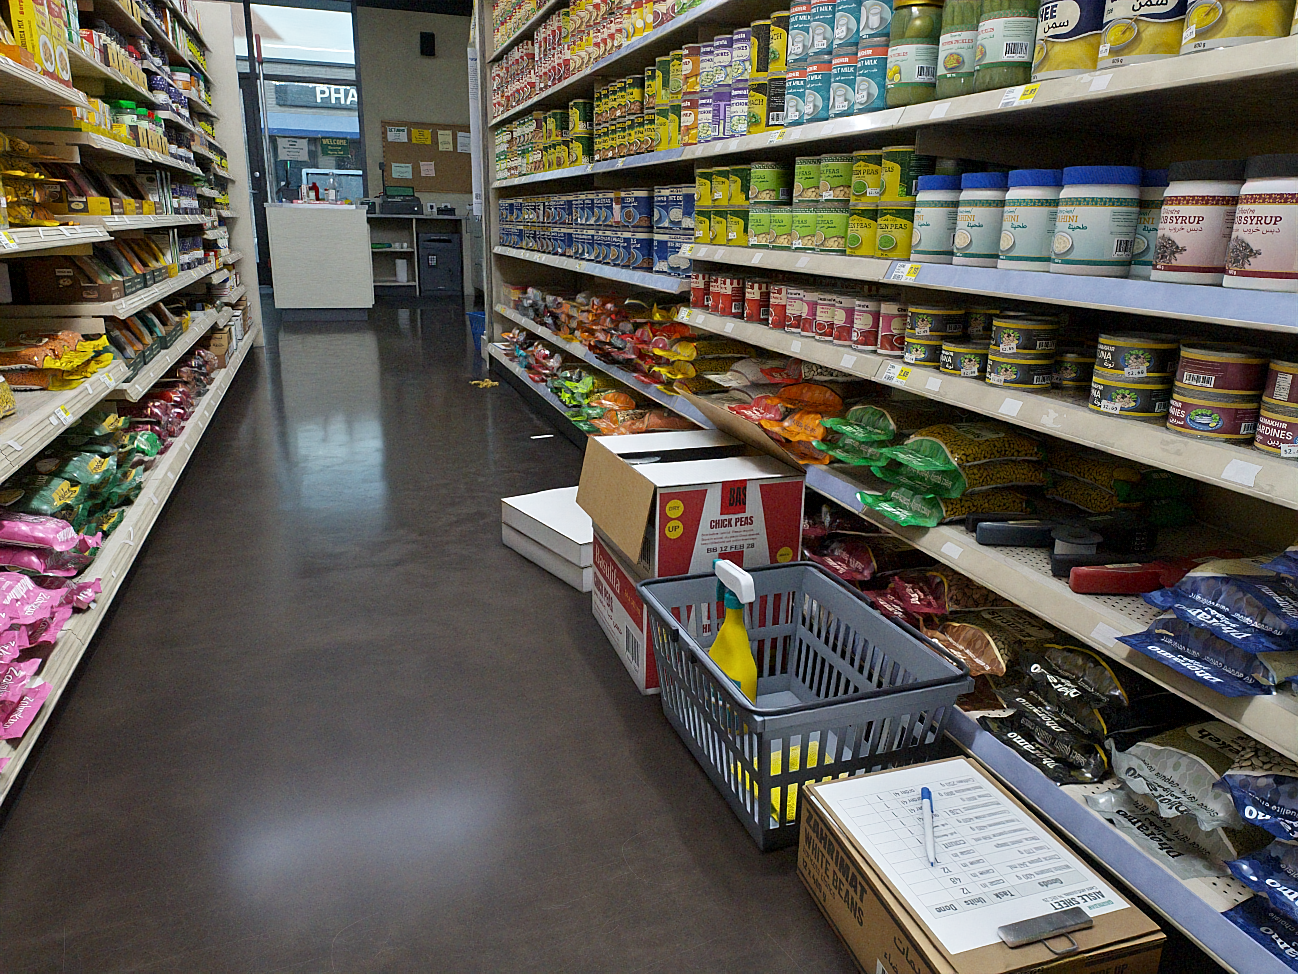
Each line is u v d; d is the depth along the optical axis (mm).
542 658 1724
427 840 1215
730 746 1243
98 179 2415
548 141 3554
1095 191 1067
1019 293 1152
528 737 1461
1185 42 938
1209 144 1399
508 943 1045
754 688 1454
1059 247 1112
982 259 1262
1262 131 1319
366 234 6959
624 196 2718
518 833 1232
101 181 2413
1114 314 1580
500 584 2067
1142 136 1499
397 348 5679
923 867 987
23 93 1821
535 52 3640
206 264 3860
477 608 1937
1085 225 1080
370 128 9996
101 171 2411
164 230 3115
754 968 1018
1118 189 1061
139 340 2668
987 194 1240
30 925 1056
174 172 3833
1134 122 1312
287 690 1587
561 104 3718
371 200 9542
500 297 4874
